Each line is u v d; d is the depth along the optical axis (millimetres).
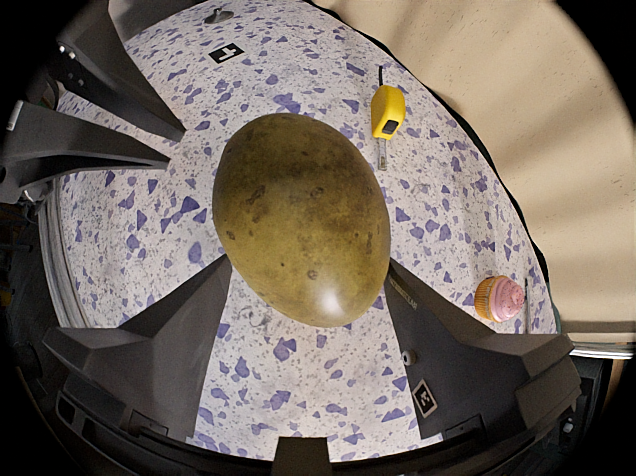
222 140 239
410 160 267
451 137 289
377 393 210
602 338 148
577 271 210
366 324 223
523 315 255
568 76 98
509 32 125
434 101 301
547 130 175
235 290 212
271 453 178
